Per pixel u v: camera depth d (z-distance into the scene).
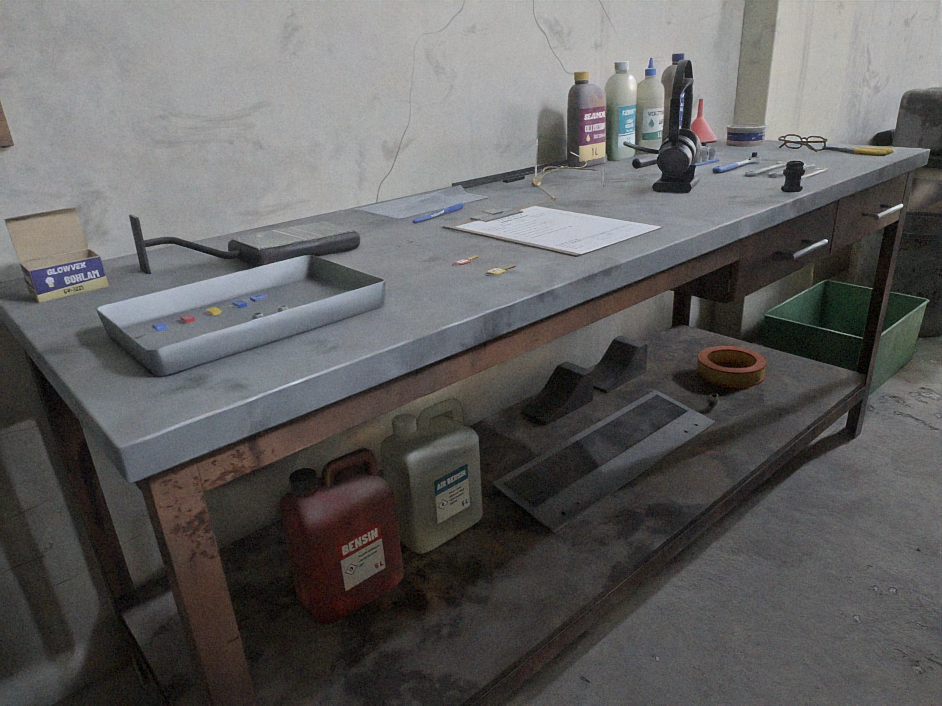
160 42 1.170
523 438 1.814
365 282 0.908
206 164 1.275
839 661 1.358
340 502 1.196
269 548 1.460
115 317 0.850
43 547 1.269
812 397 1.931
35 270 0.965
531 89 1.762
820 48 2.474
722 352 2.146
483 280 0.962
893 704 1.265
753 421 1.829
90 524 1.271
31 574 1.268
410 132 1.554
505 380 2.006
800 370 2.089
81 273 1.004
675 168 1.413
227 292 0.936
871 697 1.281
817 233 1.489
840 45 2.570
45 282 0.977
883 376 2.366
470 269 1.014
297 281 0.993
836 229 1.552
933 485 1.858
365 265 1.064
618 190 1.492
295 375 0.706
